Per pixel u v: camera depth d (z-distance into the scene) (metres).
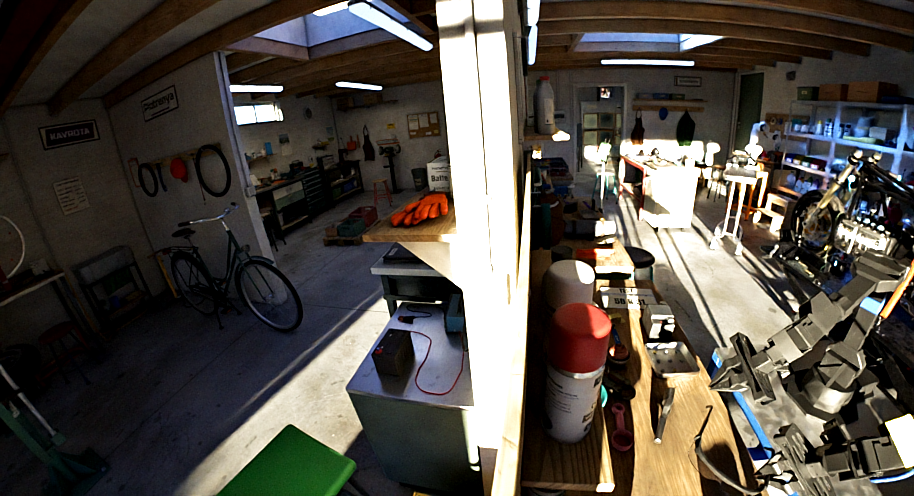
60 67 1.383
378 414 1.016
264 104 5.067
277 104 5.296
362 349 2.218
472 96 0.527
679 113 5.454
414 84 6.379
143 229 3.017
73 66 1.469
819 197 1.815
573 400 0.287
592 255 1.405
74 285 2.206
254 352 2.205
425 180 7.207
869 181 1.393
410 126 6.757
